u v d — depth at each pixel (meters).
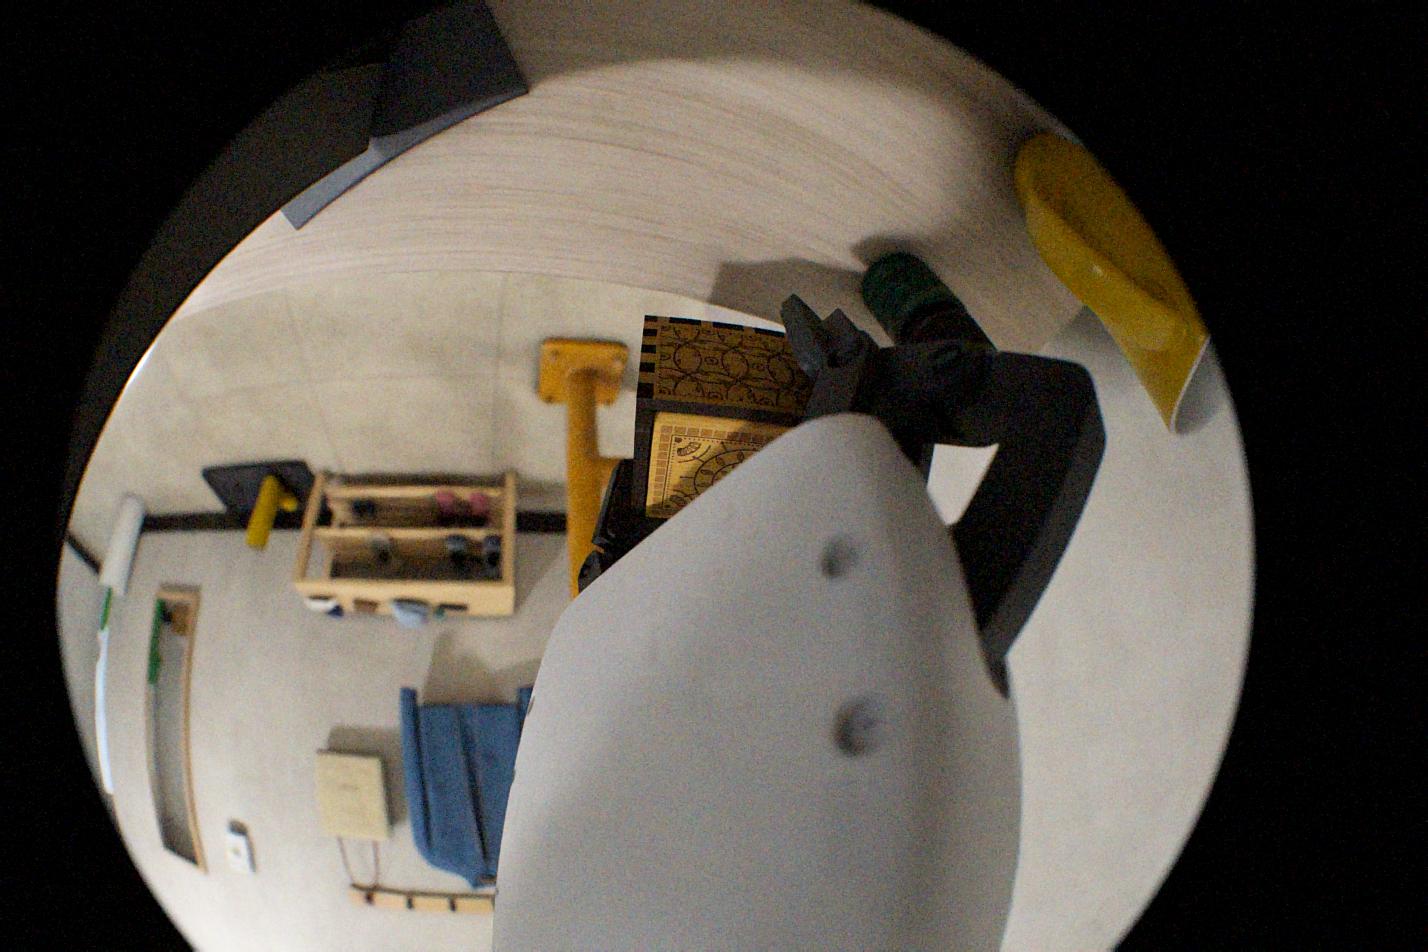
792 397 0.103
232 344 0.652
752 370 0.107
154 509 1.025
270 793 0.961
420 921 0.978
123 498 0.806
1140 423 0.123
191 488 1.051
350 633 1.345
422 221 0.093
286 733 1.092
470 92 0.052
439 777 1.188
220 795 0.837
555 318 0.954
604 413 1.314
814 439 0.056
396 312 0.812
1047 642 0.205
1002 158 0.060
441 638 1.467
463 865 1.096
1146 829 0.079
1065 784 0.165
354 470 1.314
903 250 0.117
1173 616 0.105
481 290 0.829
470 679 1.443
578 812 0.052
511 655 1.530
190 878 0.523
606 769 0.053
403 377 1.011
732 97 0.067
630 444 1.476
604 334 1.027
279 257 0.078
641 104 0.070
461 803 1.192
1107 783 0.130
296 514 1.417
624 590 0.081
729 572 0.055
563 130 0.075
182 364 0.584
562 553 1.767
